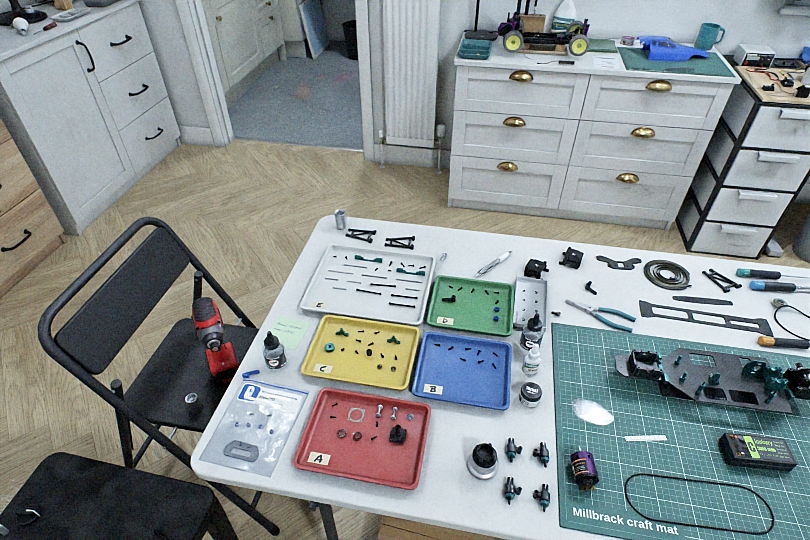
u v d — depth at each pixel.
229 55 3.457
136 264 1.192
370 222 1.323
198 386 1.286
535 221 2.588
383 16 2.424
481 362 0.971
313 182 2.871
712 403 0.866
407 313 1.069
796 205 2.701
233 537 1.204
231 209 2.666
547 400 0.911
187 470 1.580
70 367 1.014
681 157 2.255
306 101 3.726
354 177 2.913
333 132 3.345
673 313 1.076
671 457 0.826
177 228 2.538
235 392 0.923
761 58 2.151
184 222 2.577
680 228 2.530
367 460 0.820
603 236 2.493
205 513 1.043
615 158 2.308
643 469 0.810
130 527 1.021
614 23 2.335
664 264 1.188
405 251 1.233
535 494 0.769
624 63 2.108
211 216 2.617
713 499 0.774
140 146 2.808
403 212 2.647
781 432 0.860
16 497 1.067
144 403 1.248
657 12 2.274
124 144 2.684
